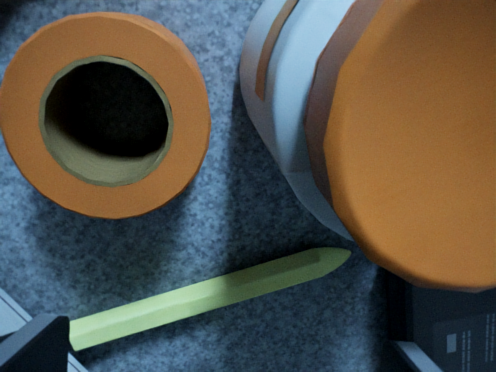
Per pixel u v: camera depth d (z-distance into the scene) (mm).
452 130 82
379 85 78
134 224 194
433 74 78
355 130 80
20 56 131
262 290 196
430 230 88
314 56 97
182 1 167
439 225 88
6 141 138
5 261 193
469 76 79
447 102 80
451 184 85
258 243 203
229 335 217
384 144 81
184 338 215
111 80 174
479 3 75
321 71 87
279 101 103
